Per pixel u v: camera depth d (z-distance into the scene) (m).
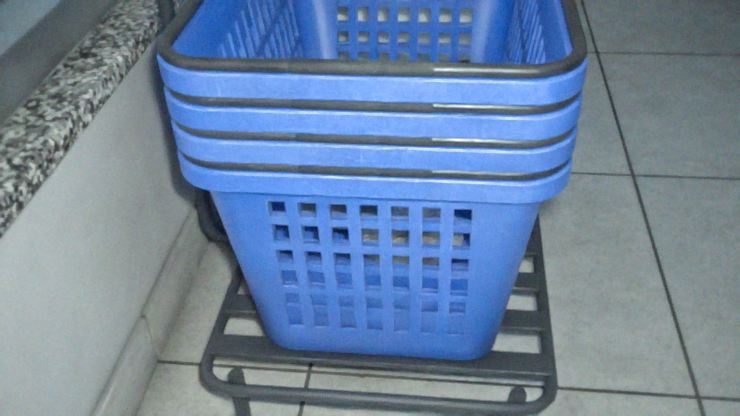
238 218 0.613
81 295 0.686
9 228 0.569
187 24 0.583
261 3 0.764
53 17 0.657
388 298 0.661
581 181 1.110
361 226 0.608
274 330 0.714
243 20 0.704
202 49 0.596
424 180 0.548
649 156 1.156
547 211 1.056
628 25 1.533
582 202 1.070
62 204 0.645
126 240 0.778
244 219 0.613
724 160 1.141
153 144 0.838
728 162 1.137
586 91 1.323
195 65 0.515
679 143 1.182
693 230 1.013
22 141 0.566
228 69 0.513
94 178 0.702
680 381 0.813
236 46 0.675
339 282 0.668
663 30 1.509
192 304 0.932
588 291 0.927
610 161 1.149
